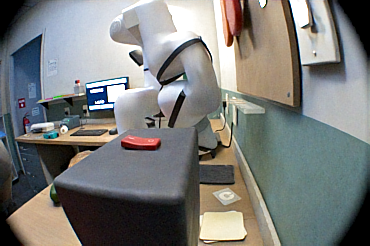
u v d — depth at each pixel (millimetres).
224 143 912
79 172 116
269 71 283
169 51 313
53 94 1724
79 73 1623
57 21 1522
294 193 214
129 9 337
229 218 365
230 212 386
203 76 303
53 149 1483
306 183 182
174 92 331
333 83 125
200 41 308
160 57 326
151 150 160
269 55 270
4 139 1758
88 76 1617
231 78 860
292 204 214
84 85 1644
